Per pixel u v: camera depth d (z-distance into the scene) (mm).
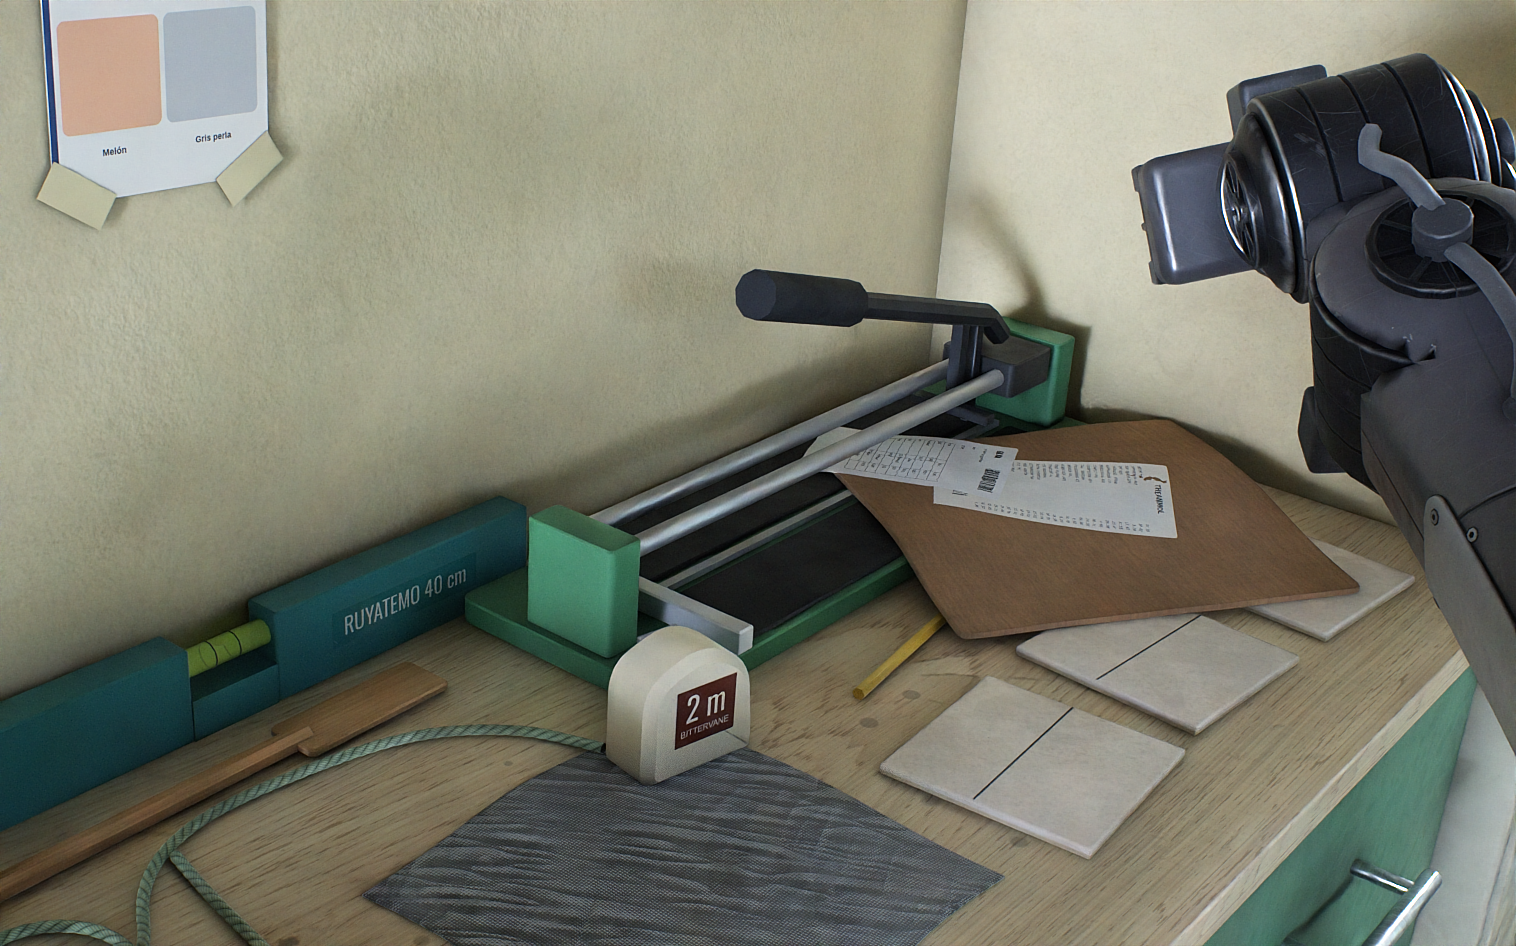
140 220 812
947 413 1216
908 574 1080
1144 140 1228
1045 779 887
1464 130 553
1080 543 1111
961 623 1017
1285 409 1220
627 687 858
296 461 926
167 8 788
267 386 897
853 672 982
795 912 792
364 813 842
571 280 1047
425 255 953
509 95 965
